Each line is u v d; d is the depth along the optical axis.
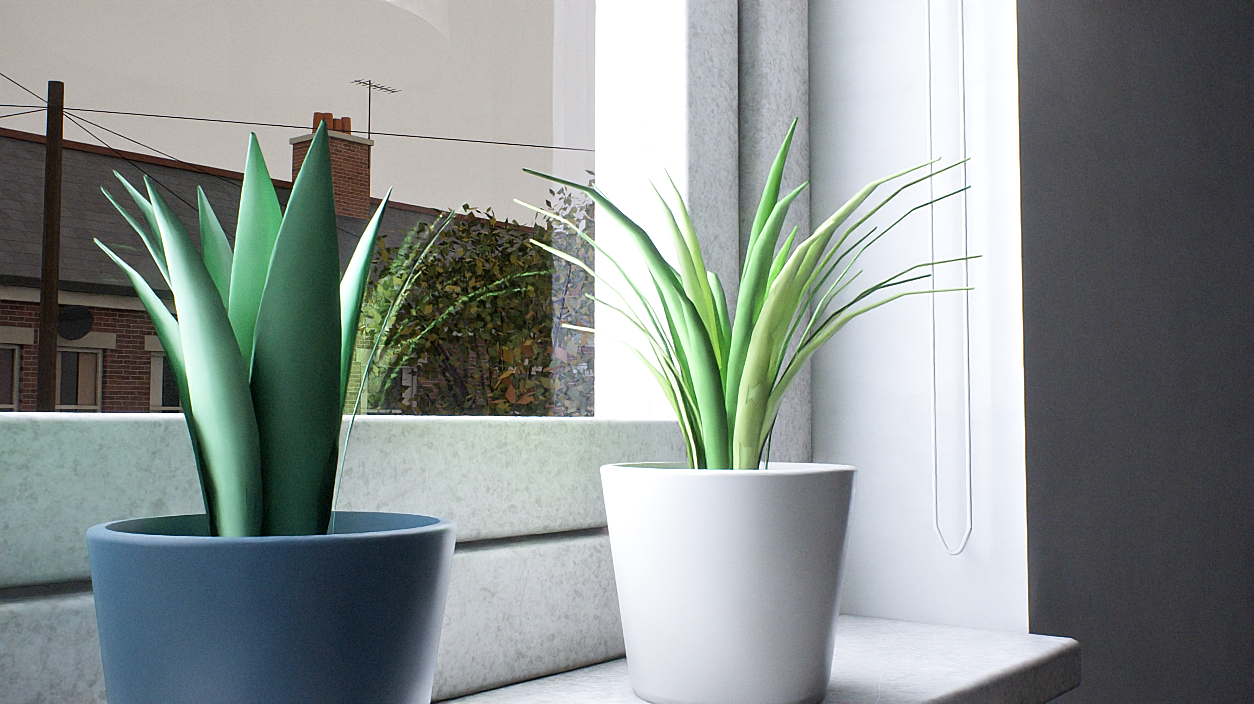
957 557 0.700
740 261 0.727
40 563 0.390
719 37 0.714
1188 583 0.942
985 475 0.693
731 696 0.479
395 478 0.507
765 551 0.475
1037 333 0.703
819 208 0.767
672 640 0.485
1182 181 0.976
